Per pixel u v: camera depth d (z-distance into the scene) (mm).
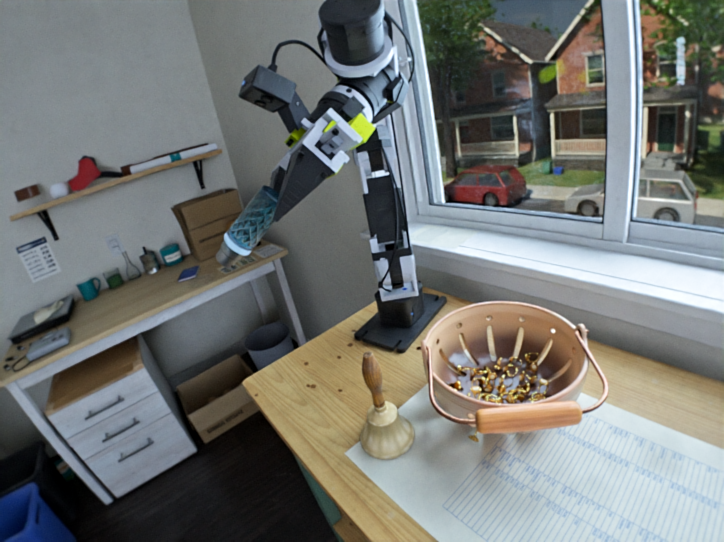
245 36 1202
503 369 521
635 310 518
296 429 518
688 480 291
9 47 1093
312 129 283
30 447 1149
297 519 1087
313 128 283
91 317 1246
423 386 552
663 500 284
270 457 1368
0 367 975
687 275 484
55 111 1284
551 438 404
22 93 1177
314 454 467
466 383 522
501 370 530
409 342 653
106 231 1540
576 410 321
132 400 1220
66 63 1262
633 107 512
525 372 493
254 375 667
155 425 1294
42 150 1285
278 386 623
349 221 1150
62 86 1277
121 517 1145
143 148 1574
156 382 1344
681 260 521
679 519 260
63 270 1439
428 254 893
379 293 726
